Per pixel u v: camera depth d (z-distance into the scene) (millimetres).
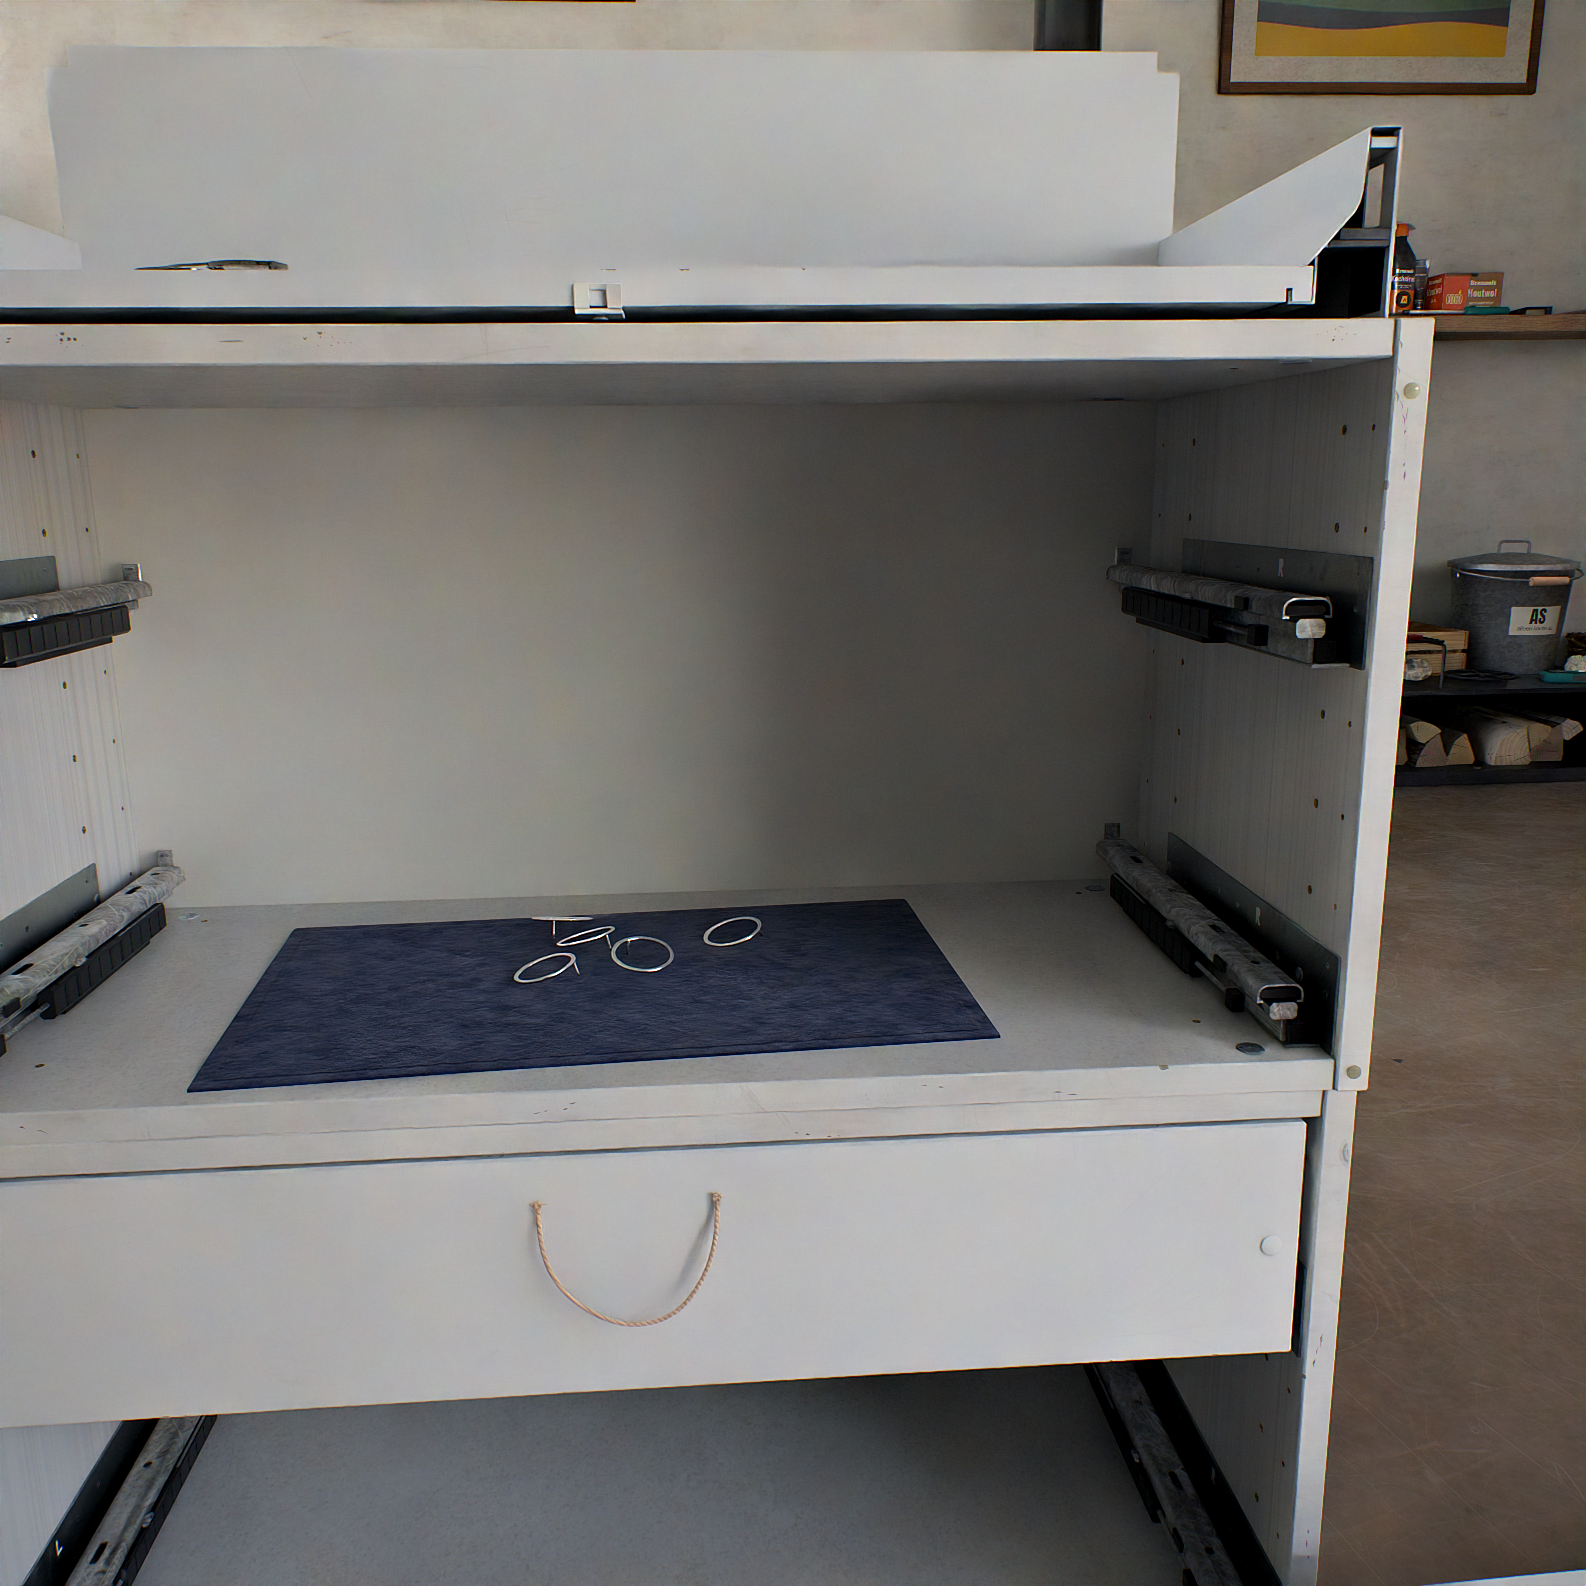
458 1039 780
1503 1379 1130
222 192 897
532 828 1044
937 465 1005
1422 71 3388
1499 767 3296
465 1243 736
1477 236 3498
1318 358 662
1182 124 3386
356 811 1032
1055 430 1005
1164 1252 769
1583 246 3524
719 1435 1047
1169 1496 930
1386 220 655
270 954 932
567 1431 1053
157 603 989
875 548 1015
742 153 910
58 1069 752
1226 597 784
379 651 1007
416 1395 753
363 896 1047
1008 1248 761
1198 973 854
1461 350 3559
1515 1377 1132
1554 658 3485
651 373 699
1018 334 648
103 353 623
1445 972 2049
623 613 1013
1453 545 3672
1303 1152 762
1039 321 648
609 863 1055
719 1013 813
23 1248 718
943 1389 1096
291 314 657
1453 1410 1093
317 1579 915
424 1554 935
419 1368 750
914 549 1017
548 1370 756
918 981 861
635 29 3249
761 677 1030
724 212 918
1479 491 3645
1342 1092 751
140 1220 719
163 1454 983
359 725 1018
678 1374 763
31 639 792
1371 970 731
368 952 928
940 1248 758
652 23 3249
